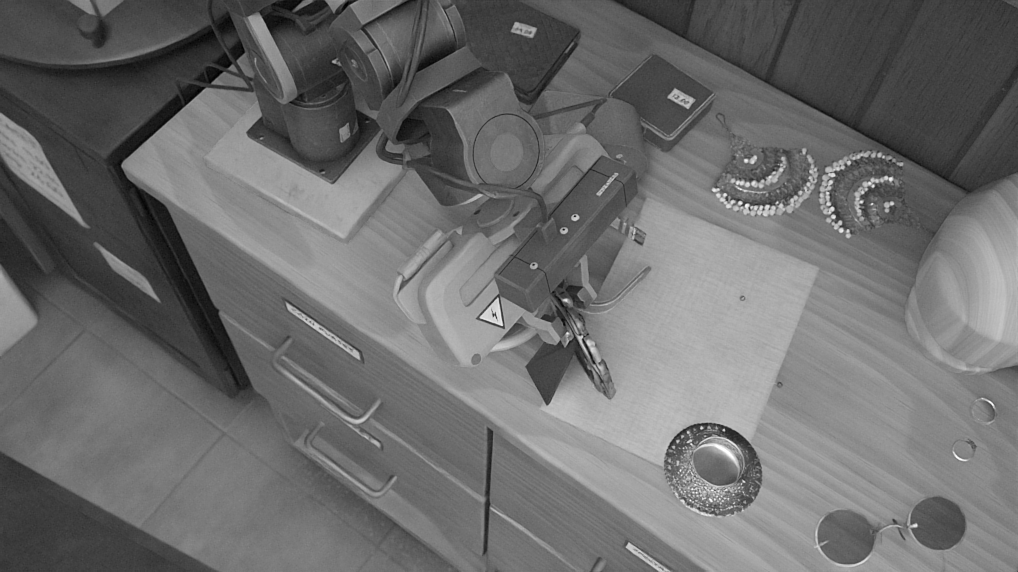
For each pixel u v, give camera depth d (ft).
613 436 2.777
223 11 3.793
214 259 3.464
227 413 5.851
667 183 3.194
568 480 2.776
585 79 3.383
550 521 3.322
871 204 3.164
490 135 2.103
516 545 3.834
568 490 2.972
